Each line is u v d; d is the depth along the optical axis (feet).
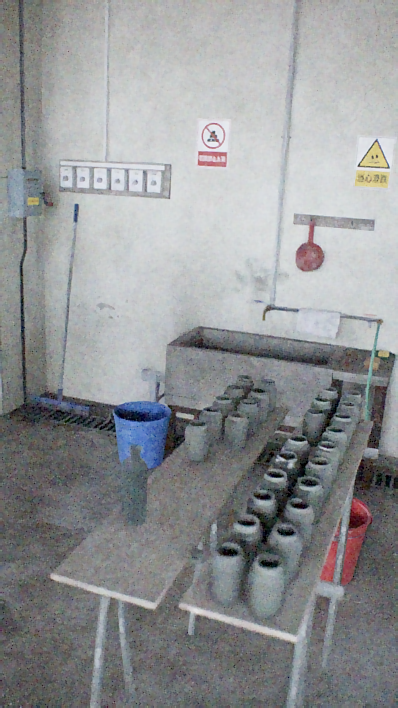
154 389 12.111
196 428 5.747
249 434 6.424
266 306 11.698
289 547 4.050
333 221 11.249
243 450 6.129
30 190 12.167
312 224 11.299
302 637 4.280
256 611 3.788
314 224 11.316
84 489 10.172
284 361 10.581
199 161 11.874
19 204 12.069
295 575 4.153
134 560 4.318
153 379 12.035
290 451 5.540
